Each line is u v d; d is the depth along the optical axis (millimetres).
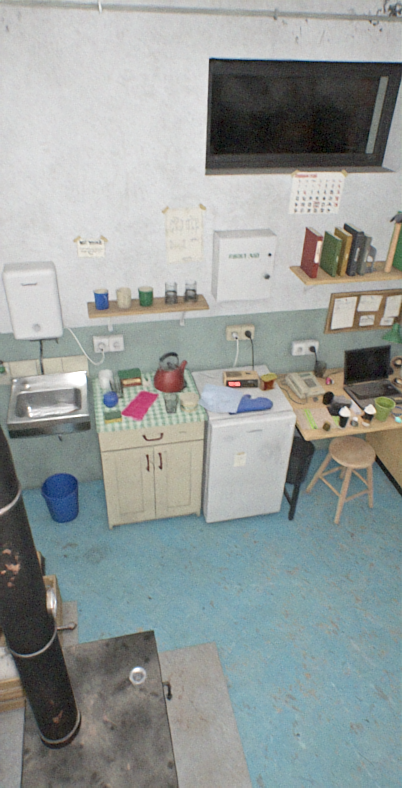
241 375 2986
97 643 1769
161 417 2708
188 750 2152
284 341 3168
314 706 2312
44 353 2850
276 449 2904
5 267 2451
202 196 2540
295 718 2269
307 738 2204
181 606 2718
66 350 2870
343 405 2941
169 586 2818
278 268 2866
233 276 2689
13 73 2079
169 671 2425
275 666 2460
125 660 1722
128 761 1477
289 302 3012
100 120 2246
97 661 1716
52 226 2463
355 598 2779
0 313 2659
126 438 2717
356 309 3133
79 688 1642
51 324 2595
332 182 2643
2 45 2019
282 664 2469
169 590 2797
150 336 2938
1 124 2172
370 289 3085
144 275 2715
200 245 2685
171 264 2713
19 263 2489
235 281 2709
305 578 2880
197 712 2276
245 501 3109
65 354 2883
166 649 2519
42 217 2429
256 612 2698
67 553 2984
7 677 2212
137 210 2510
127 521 3099
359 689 2379
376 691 2373
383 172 2682
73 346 2865
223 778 2073
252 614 2688
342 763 2130
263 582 2853
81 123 2236
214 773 2086
